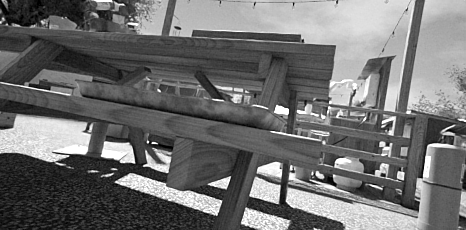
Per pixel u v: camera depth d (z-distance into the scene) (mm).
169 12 3998
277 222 1332
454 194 1710
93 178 1495
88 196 1191
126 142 3473
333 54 775
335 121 3316
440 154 1767
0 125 2751
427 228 1749
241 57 970
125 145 3157
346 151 2813
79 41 1211
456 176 1718
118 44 1126
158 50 1098
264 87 810
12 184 1179
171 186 433
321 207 1851
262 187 2175
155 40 1009
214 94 1272
